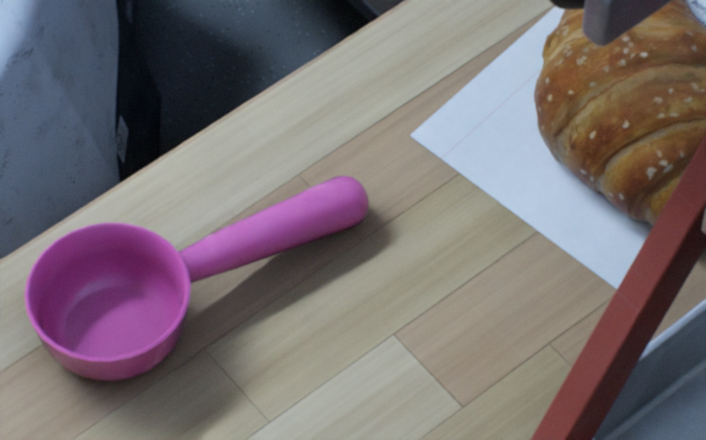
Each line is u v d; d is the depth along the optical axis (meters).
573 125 0.851
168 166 0.883
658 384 0.806
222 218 0.868
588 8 0.604
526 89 0.903
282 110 0.899
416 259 0.856
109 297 0.843
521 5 0.929
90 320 0.836
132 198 0.875
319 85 0.906
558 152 0.864
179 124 2.010
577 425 0.714
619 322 0.688
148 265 0.840
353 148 0.887
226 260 0.828
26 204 1.645
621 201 0.847
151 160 1.887
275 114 0.898
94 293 0.844
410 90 0.904
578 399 0.708
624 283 0.683
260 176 0.880
